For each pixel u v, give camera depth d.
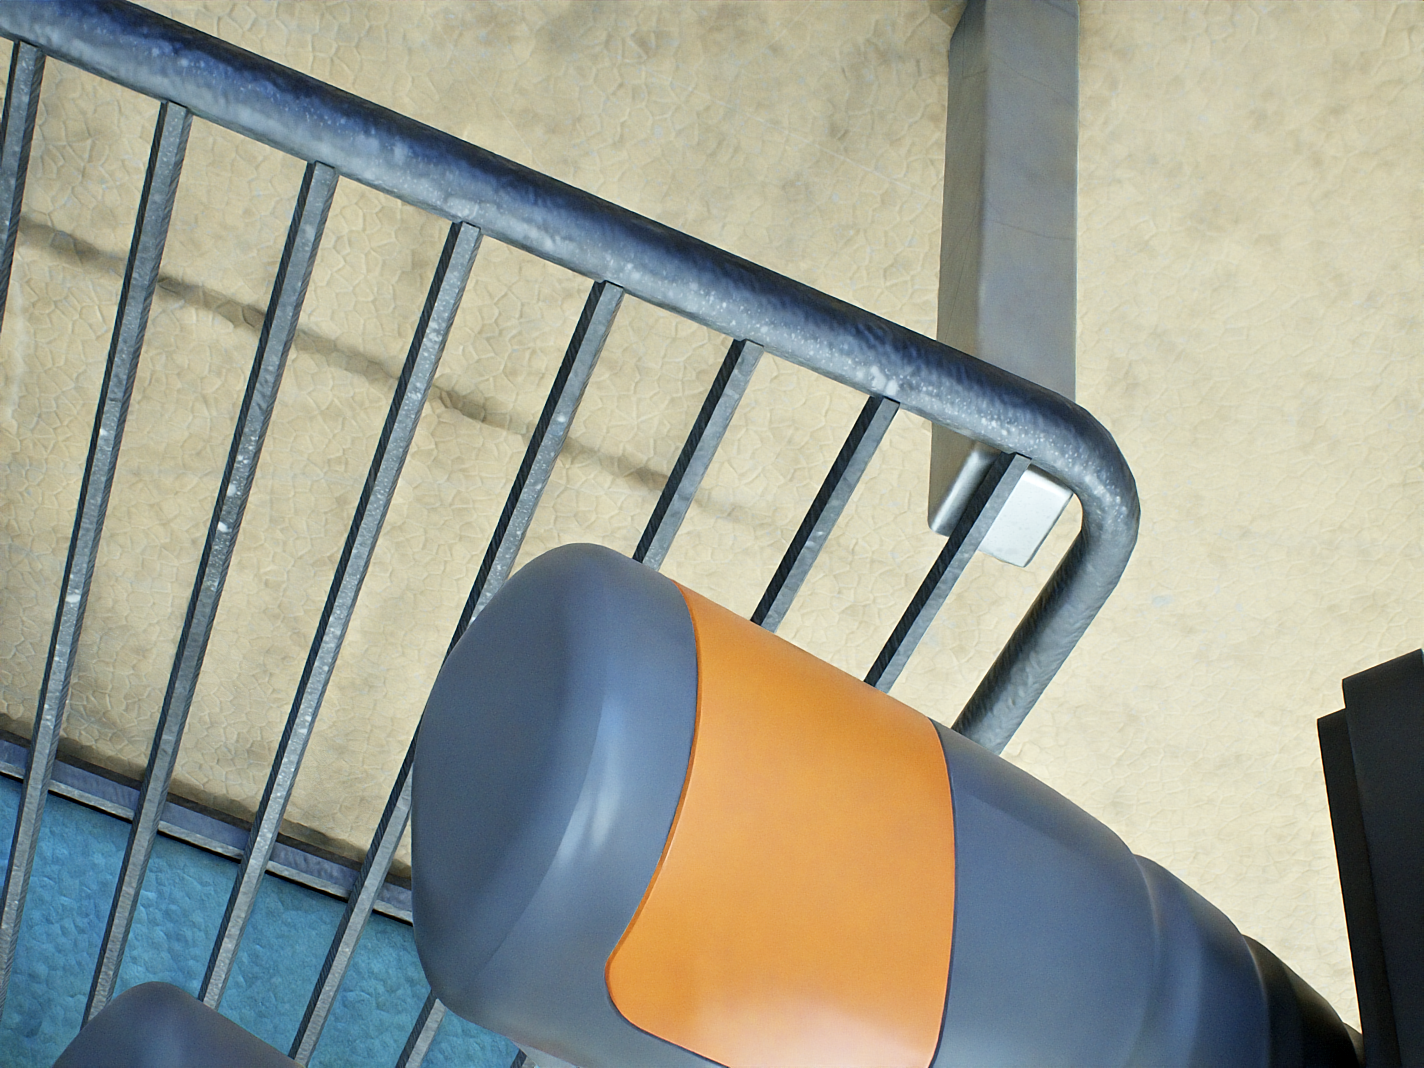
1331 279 0.311
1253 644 0.361
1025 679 0.266
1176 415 0.331
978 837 0.129
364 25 0.301
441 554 0.368
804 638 0.371
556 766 0.118
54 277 0.337
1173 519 0.345
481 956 0.120
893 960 0.126
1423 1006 0.127
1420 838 0.135
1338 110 0.293
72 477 0.366
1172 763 0.382
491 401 0.344
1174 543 0.348
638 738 0.118
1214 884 0.403
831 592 0.364
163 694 0.400
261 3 0.301
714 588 0.366
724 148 0.308
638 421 0.344
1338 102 0.292
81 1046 0.151
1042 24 0.281
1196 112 0.296
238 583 0.378
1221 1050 0.138
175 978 0.400
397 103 0.309
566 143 0.311
